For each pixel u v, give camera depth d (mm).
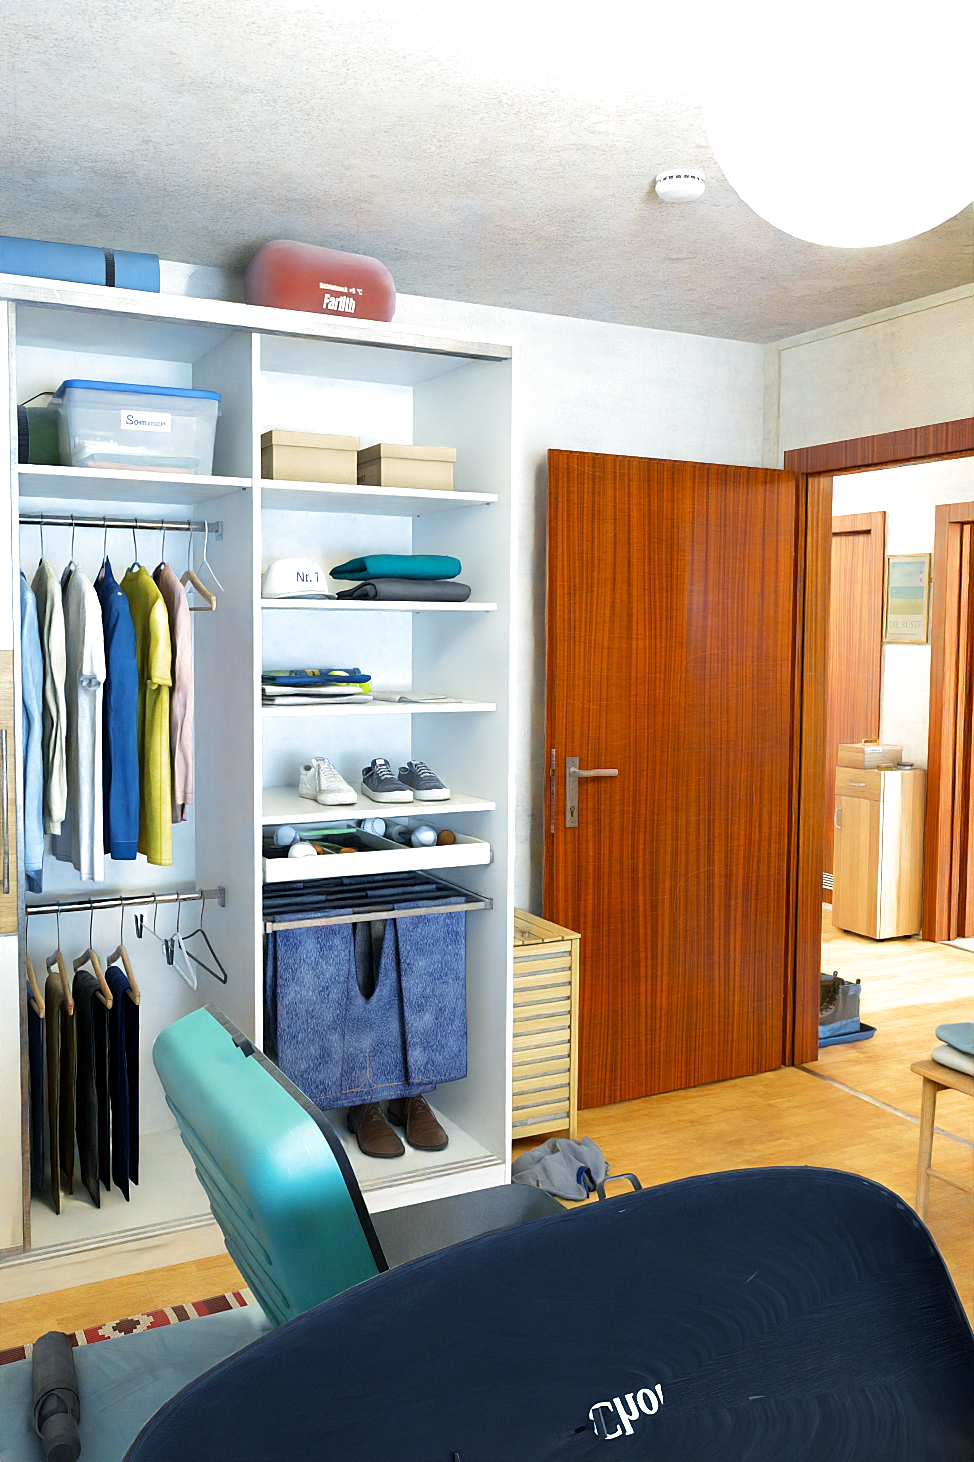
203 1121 1437
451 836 3475
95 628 2897
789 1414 1172
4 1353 2575
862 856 6125
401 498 3248
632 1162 3551
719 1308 1201
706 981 4123
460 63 2217
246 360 3010
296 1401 1018
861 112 1428
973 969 5621
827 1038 4548
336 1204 1287
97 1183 3059
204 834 3452
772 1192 1255
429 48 2160
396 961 3350
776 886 4246
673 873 4029
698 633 4019
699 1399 1153
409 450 3230
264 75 2272
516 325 3924
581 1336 1141
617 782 3901
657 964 4020
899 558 6248
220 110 2427
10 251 2796
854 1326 1246
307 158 2672
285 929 3169
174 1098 1585
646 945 3994
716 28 1540
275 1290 1364
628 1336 1158
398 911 3243
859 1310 1258
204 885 3465
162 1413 935
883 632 6368
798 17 1422
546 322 3971
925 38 1389
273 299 3047
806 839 4318
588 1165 3403
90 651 2896
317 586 3186
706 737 4060
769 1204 1257
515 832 4035
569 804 3811
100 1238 2925
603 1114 3901
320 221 3085
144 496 3253
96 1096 3040
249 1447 990
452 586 3328
